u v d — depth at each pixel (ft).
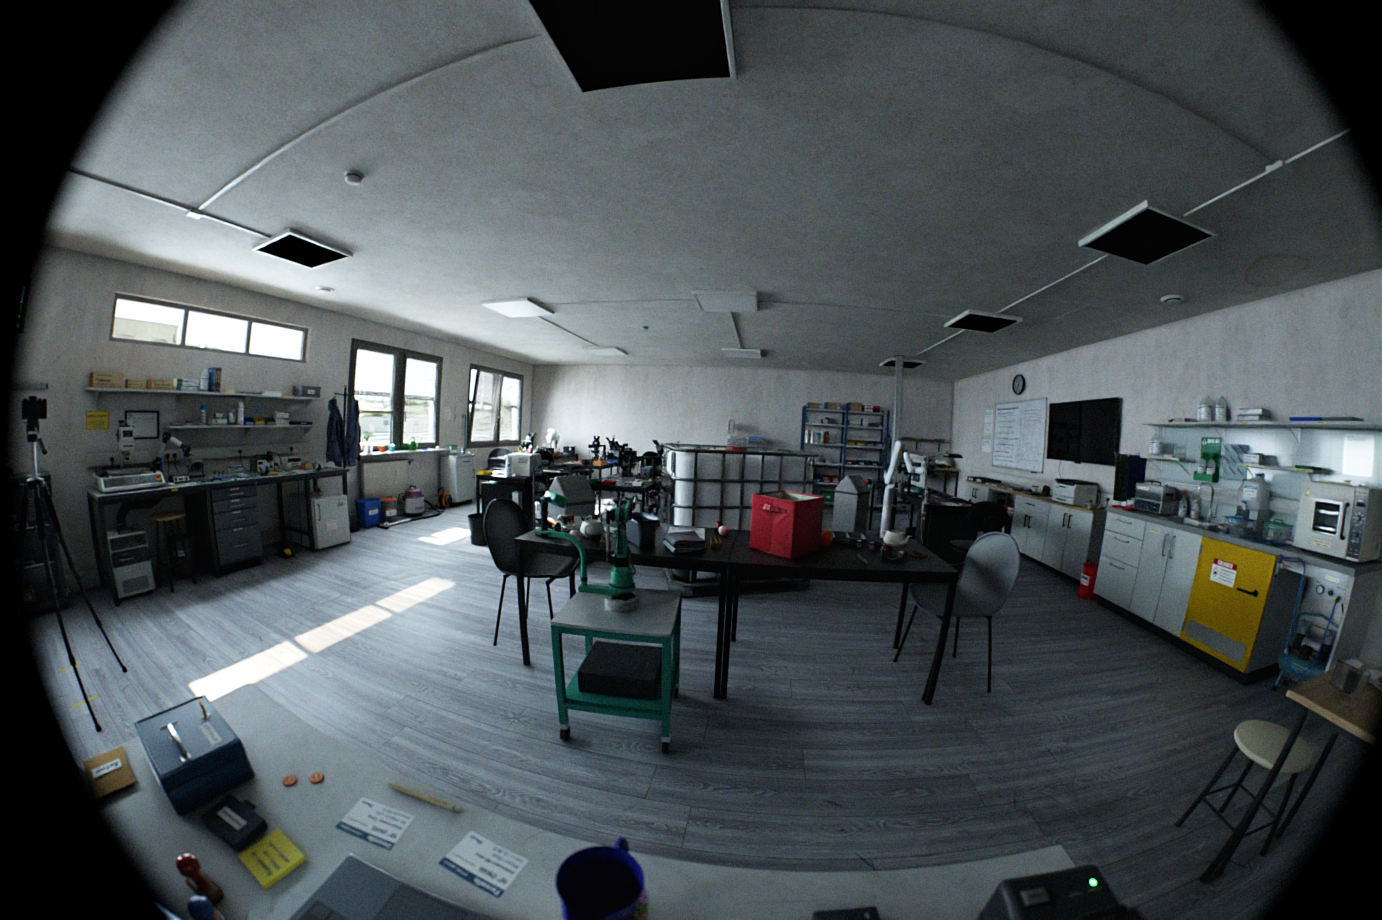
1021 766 4.253
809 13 2.792
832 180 5.949
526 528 8.569
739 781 4.538
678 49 3.332
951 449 25.426
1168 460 8.635
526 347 21.739
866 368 23.911
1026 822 3.295
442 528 15.164
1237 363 6.080
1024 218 5.867
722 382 26.940
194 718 1.087
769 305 13.330
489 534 7.236
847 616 9.866
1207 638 5.344
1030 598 10.462
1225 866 1.469
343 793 1.343
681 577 10.963
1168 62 1.868
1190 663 5.552
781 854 3.393
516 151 5.158
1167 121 2.588
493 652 7.036
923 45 2.958
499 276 10.677
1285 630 3.983
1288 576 3.961
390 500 14.838
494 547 7.306
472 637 7.441
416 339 16.993
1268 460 5.234
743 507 10.931
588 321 16.201
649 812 3.931
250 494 7.967
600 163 5.703
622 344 20.903
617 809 3.921
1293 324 4.286
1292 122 1.405
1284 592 3.986
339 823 1.162
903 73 3.431
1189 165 3.032
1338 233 2.118
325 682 4.836
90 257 3.125
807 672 7.296
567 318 15.689
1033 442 16.216
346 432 12.617
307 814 1.123
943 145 4.561
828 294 11.741
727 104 4.357
